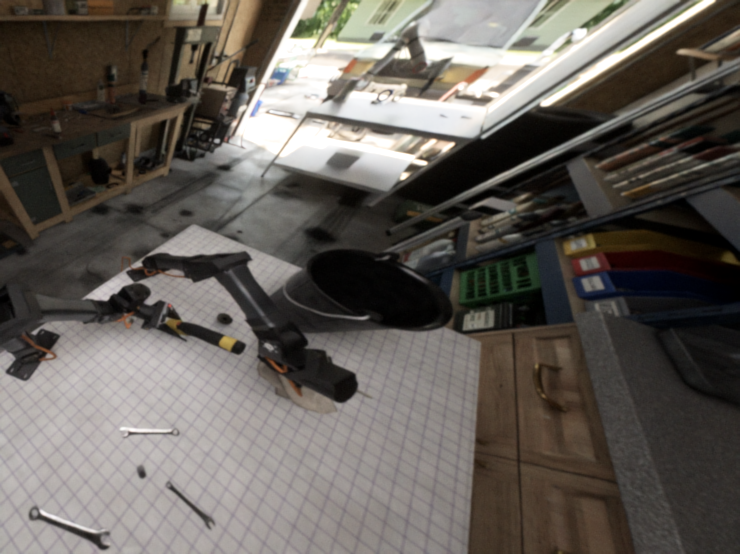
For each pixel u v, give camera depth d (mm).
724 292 641
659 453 397
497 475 524
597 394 487
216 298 789
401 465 498
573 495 440
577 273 801
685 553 323
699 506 354
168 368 632
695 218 817
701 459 392
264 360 451
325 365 374
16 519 442
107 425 544
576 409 519
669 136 941
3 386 599
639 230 798
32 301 341
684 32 1517
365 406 573
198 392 592
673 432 417
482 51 3157
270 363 438
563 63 1683
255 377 617
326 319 560
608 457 441
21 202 1637
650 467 387
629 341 534
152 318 539
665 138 948
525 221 1206
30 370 617
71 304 418
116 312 532
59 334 697
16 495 464
